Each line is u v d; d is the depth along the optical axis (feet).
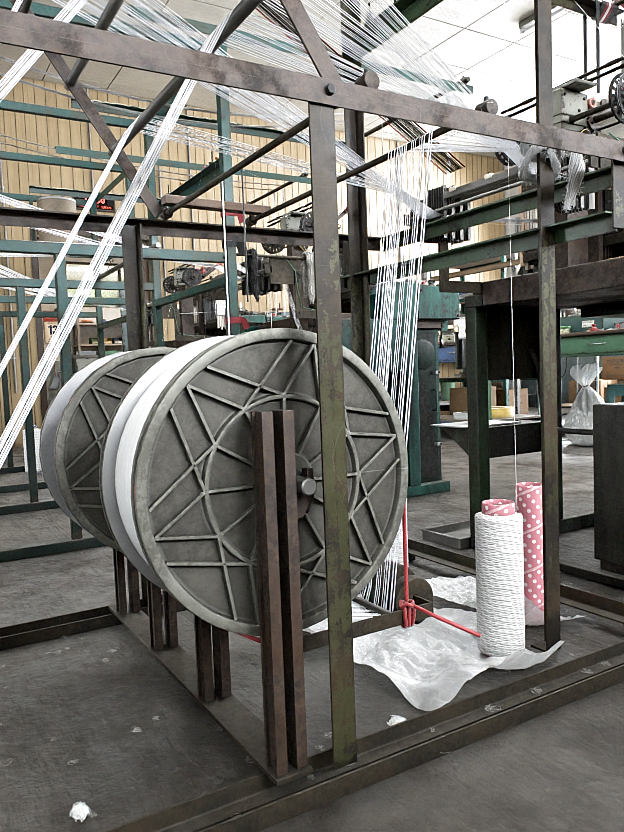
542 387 4.685
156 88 22.760
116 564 5.586
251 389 3.313
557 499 4.791
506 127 3.712
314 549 3.530
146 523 3.039
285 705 3.348
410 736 3.764
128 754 3.717
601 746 3.618
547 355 4.683
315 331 10.237
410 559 7.224
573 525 8.244
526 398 21.006
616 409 6.154
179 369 3.454
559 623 4.852
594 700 4.110
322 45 3.294
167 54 2.756
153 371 3.619
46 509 10.938
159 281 11.727
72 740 3.884
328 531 3.253
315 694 4.324
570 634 5.118
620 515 6.192
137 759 3.665
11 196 15.326
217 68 2.865
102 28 4.461
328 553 3.258
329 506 3.250
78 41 2.582
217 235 6.184
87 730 3.989
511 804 3.170
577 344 14.870
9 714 4.218
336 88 3.161
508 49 20.924
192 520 3.186
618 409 6.137
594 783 3.304
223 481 3.258
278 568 3.187
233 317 9.127
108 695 4.420
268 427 3.132
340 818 3.118
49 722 4.100
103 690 4.494
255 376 3.322
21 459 18.198
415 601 4.062
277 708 3.214
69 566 7.527
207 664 3.986
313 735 3.838
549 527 4.761
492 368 7.667
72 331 35.157
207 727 3.970
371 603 4.030
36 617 5.937
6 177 21.434
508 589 4.587
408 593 4.048
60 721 4.107
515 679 4.423
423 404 11.112
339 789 3.263
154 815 3.045
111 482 3.529
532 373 7.993
